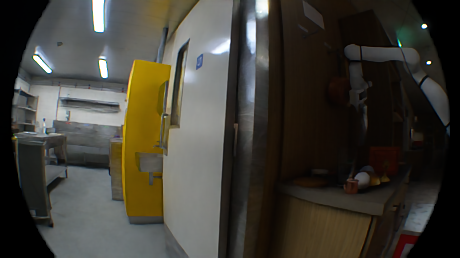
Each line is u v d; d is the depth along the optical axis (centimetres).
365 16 98.8
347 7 145.7
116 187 257.0
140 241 155.9
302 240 63.2
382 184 60.7
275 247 74.0
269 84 78.2
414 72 52.5
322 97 96.7
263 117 75.1
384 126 92.2
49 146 193.1
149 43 277.2
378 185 60.1
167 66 221.8
